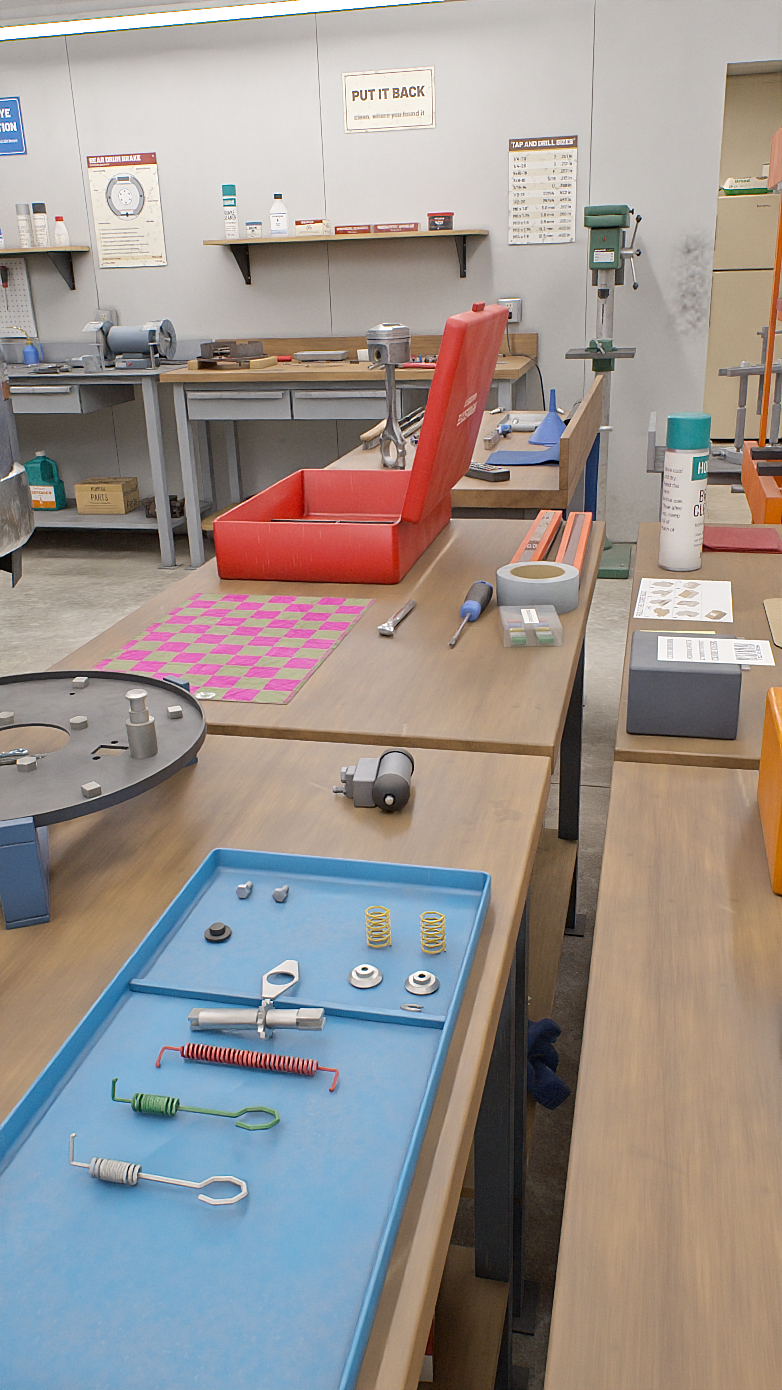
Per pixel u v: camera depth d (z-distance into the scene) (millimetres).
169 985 741
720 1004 719
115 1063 680
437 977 751
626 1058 674
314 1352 495
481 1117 1186
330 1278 531
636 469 5228
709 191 4731
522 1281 1460
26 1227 565
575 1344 498
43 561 5438
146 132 5170
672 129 4677
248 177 5140
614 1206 569
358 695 1257
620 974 753
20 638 4292
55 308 5587
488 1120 1185
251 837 951
